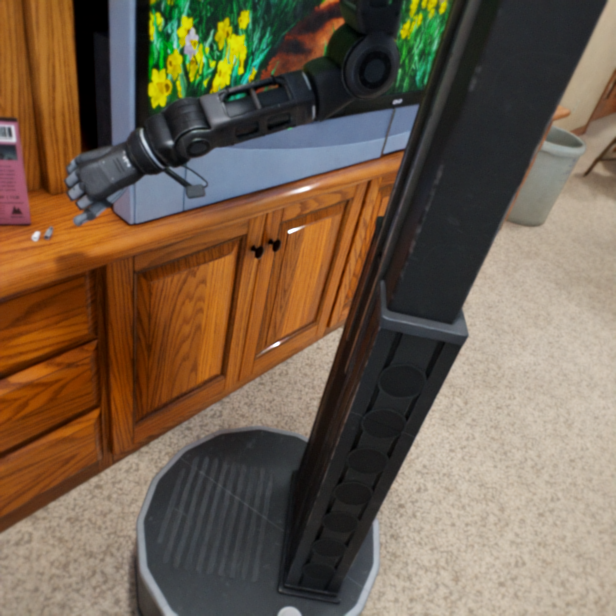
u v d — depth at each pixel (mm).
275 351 1751
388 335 637
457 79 527
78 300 1011
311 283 1685
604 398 2110
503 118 491
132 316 1147
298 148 1282
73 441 1222
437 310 625
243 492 1174
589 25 441
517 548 1494
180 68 921
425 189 564
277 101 736
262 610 990
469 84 479
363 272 860
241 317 1480
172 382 1397
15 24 874
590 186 4185
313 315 1822
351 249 1774
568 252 3125
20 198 922
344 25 741
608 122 6199
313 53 1149
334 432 804
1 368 962
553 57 458
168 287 1185
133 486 1398
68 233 964
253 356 1655
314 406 1753
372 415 721
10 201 918
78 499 1340
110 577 1212
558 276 2856
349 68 718
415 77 1514
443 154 519
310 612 1005
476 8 503
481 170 521
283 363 1882
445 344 638
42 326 980
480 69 468
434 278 600
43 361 1048
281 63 1094
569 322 2508
